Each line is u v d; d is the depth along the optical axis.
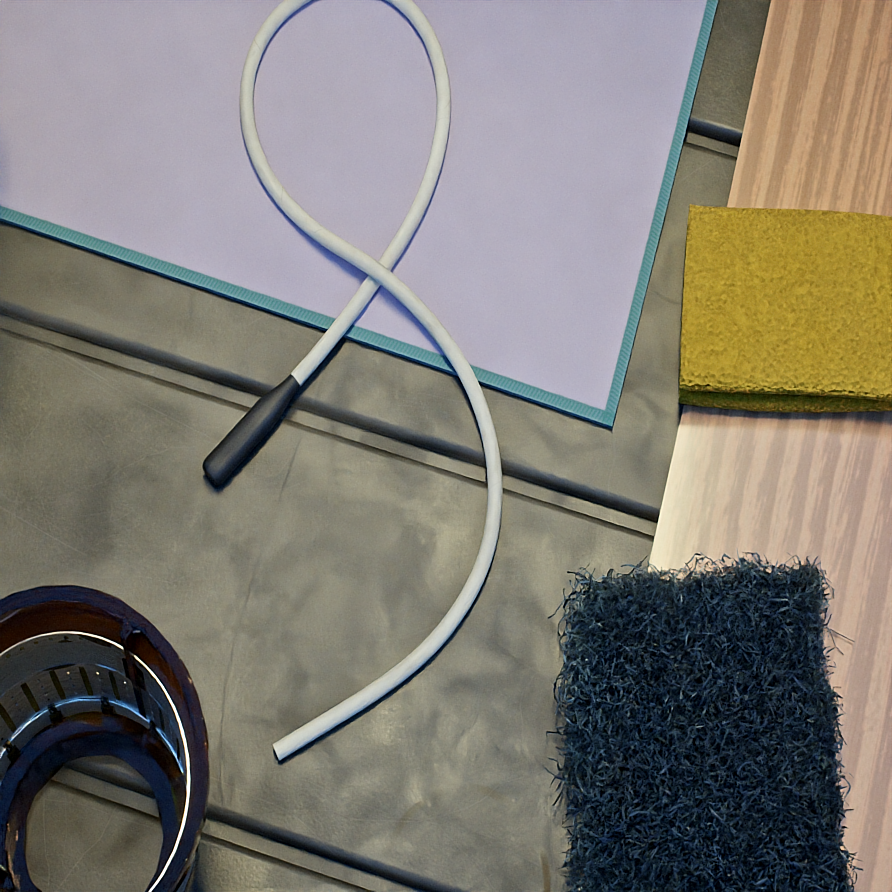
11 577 0.965
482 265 0.998
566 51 1.028
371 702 0.942
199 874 0.927
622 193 1.007
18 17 1.039
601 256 0.999
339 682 0.949
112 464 0.979
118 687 0.908
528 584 0.960
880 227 0.976
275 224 1.006
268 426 0.974
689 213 0.981
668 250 1.002
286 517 0.970
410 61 1.028
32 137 1.021
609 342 0.987
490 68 1.026
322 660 0.952
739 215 0.979
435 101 1.022
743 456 0.970
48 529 0.971
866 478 0.966
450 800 0.934
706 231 0.977
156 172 1.015
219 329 0.996
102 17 1.038
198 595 0.961
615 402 0.979
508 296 0.994
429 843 0.929
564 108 1.020
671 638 0.930
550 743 0.940
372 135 1.018
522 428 0.980
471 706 0.945
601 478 0.973
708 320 0.965
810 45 1.026
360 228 1.005
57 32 1.036
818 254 0.973
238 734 0.944
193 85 1.027
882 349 0.961
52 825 0.934
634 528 0.972
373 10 1.036
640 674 0.931
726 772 0.916
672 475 0.968
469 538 0.966
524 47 1.029
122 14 1.038
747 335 0.963
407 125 1.019
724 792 0.916
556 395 0.980
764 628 0.939
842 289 0.969
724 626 0.937
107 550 0.968
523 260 0.999
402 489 0.973
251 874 0.927
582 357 0.985
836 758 0.931
